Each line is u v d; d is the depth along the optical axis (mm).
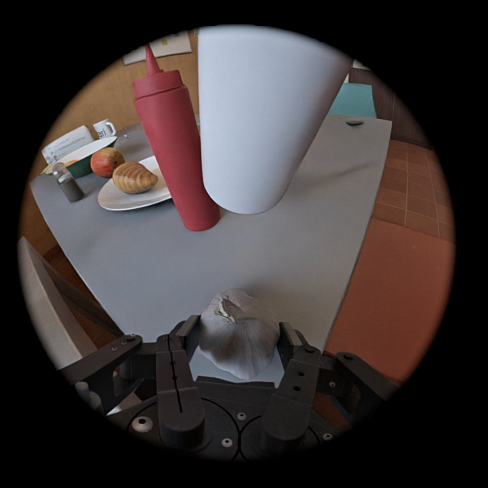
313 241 211
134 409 50
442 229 1068
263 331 115
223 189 114
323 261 190
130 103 1620
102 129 832
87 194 422
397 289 438
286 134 75
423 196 1325
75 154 605
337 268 182
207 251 226
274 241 220
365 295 440
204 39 54
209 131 87
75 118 1304
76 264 248
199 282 196
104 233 289
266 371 131
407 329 364
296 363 74
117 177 323
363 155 343
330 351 350
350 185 277
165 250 238
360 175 293
